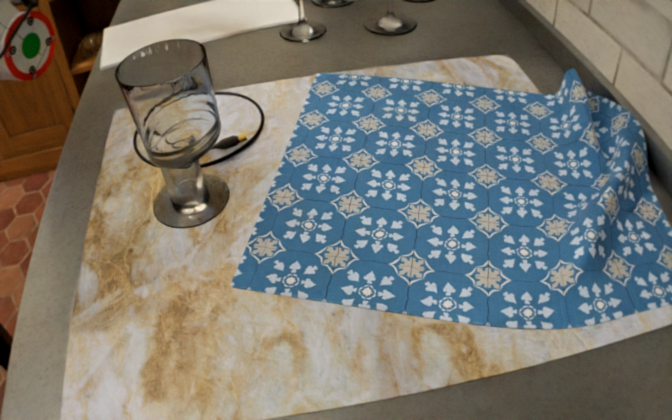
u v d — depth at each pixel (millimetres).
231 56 687
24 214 1863
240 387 360
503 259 419
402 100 581
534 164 496
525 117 549
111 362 377
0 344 639
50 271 446
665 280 388
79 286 430
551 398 336
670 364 338
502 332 375
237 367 371
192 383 363
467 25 712
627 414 318
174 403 352
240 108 595
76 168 548
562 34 628
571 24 609
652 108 486
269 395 354
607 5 521
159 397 356
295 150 532
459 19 726
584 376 344
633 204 448
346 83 613
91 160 555
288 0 797
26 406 351
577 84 532
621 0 493
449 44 673
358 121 559
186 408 349
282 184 499
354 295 406
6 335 658
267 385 360
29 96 1799
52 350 387
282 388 357
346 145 532
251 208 481
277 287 417
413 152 516
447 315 387
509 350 364
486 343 370
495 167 496
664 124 471
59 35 1665
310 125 560
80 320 405
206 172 521
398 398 348
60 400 356
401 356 369
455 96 582
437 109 566
